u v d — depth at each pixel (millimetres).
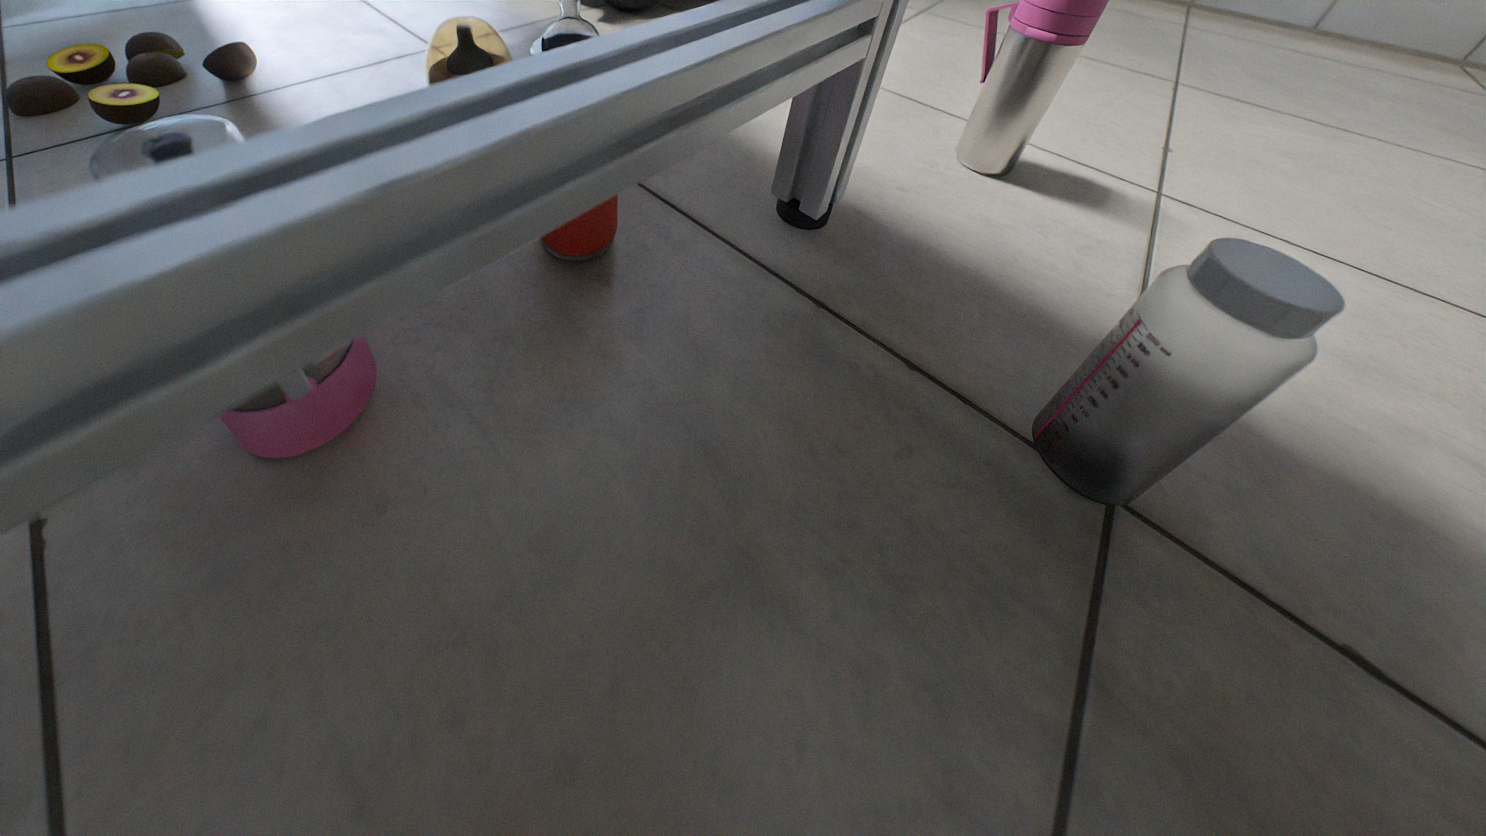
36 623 220
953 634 237
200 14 767
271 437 263
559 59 210
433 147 153
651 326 365
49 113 531
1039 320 394
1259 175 591
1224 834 195
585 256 405
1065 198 528
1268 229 508
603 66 219
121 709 202
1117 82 789
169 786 187
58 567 236
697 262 420
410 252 158
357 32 752
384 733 201
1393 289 449
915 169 554
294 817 184
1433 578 269
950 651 232
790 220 463
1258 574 265
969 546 267
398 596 235
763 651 228
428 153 151
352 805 187
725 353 351
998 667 229
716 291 396
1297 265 223
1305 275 218
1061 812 196
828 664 226
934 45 868
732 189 503
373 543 251
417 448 288
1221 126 689
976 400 335
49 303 101
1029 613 246
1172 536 277
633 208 470
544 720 207
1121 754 210
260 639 221
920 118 650
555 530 260
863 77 371
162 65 587
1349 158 639
